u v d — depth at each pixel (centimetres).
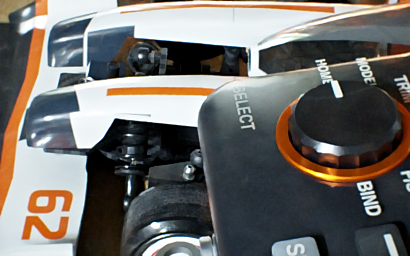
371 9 42.5
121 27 43.6
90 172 44.0
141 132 40.9
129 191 40.8
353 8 45.0
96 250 40.2
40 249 35.8
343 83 21.1
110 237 40.9
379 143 19.5
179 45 51.3
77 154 42.1
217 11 43.9
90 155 44.9
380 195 19.2
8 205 40.2
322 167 19.8
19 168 42.2
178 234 35.0
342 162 19.6
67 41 44.1
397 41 39.8
